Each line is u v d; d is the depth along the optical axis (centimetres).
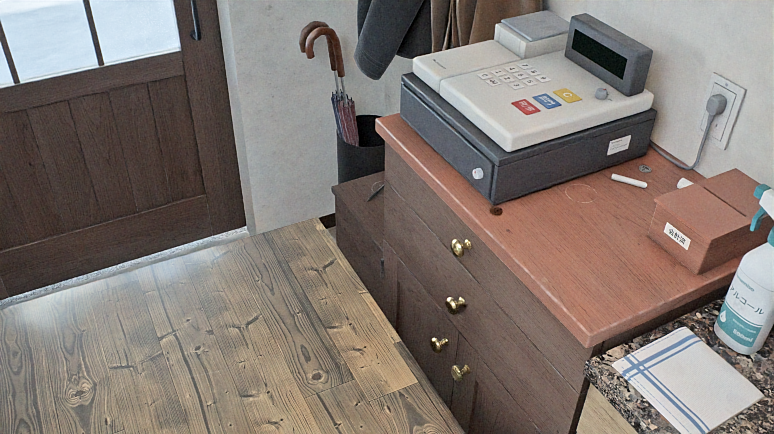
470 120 126.5
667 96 135.6
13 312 134.4
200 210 253.7
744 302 101.4
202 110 232.2
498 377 135.2
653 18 133.1
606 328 102.9
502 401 136.6
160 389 121.1
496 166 119.3
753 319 101.2
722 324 106.4
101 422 115.8
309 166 249.2
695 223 109.4
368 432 115.2
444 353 154.6
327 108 239.1
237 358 126.6
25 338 129.4
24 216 224.3
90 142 221.2
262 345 129.1
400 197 152.0
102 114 218.0
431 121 134.3
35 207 224.4
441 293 147.3
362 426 116.0
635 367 102.7
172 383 122.2
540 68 135.8
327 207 263.7
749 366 103.9
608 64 129.0
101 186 231.3
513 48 141.2
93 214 235.5
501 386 135.2
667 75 134.1
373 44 180.5
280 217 255.8
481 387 144.9
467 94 127.6
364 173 230.5
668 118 136.9
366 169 229.4
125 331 131.2
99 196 232.9
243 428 115.4
